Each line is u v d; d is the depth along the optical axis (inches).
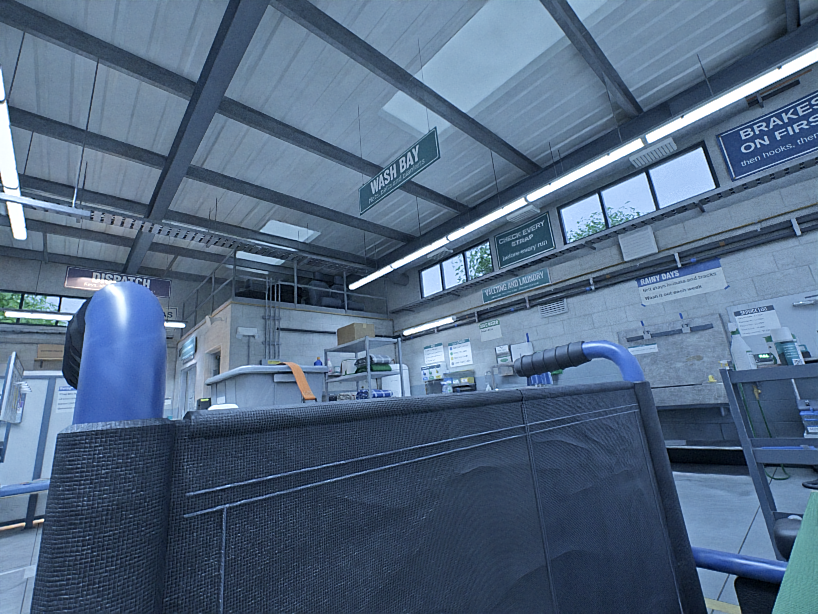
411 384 285.44
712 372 152.55
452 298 268.44
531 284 218.65
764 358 135.49
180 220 237.06
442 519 7.44
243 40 113.56
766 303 143.17
